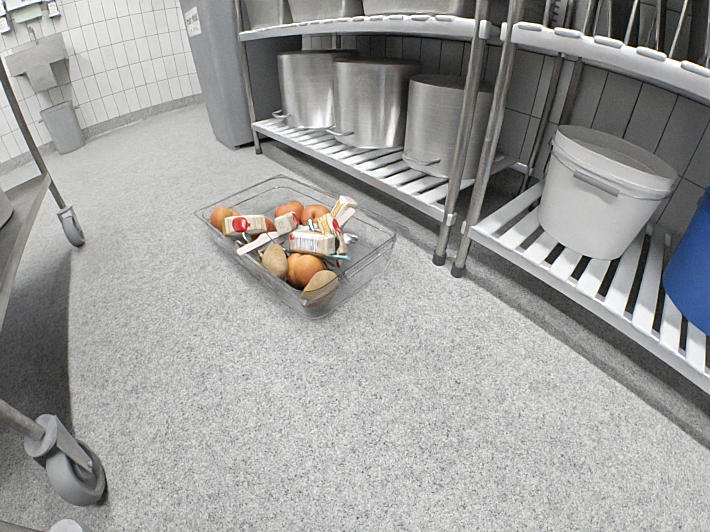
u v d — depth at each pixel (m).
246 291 0.705
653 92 0.566
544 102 0.828
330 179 1.160
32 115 1.604
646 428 0.424
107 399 0.474
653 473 0.360
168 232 0.898
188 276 0.742
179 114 2.314
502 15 0.514
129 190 1.161
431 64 1.072
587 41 0.311
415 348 0.592
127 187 1.187
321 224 0.721
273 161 1.315
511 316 0.650
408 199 0.758
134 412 0.463
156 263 0.781
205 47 1.098
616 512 0.329
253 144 1.514
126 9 1.686
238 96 1.273
